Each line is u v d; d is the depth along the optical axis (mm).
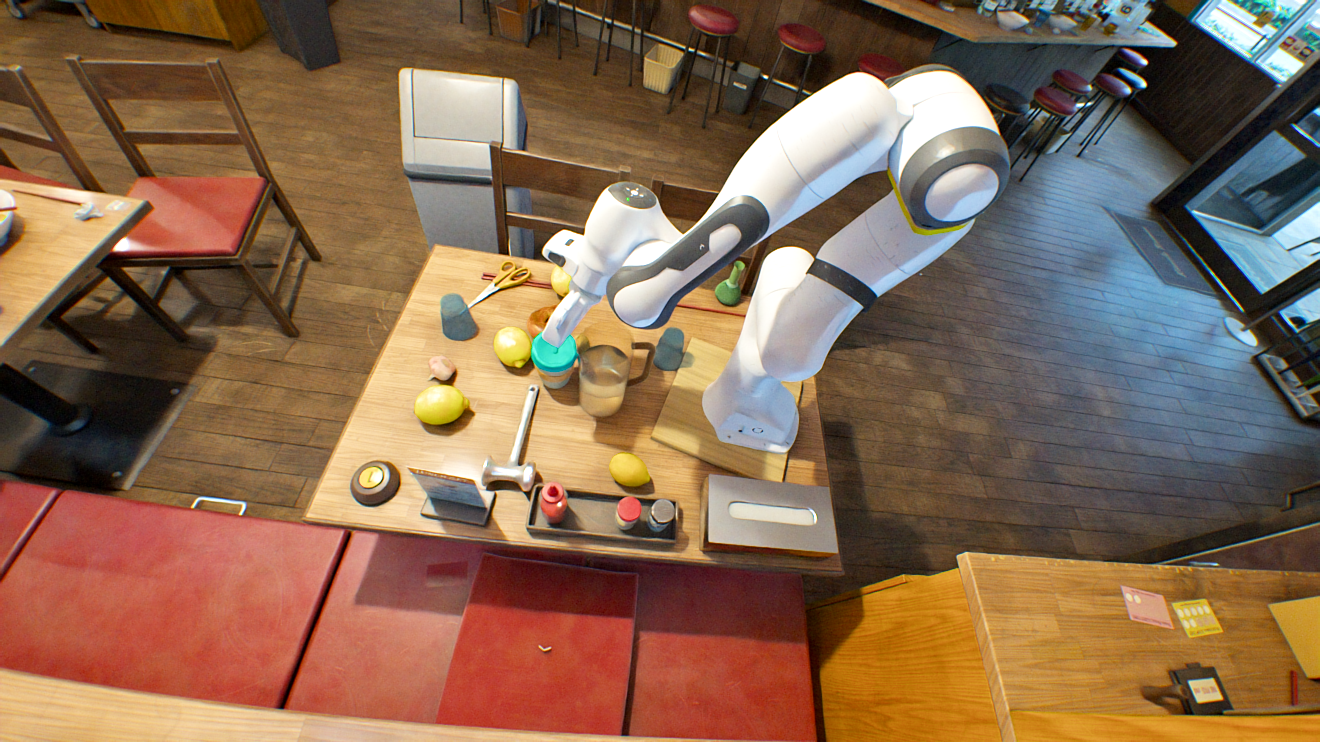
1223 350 2822
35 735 418
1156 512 1988
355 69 2769
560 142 2704
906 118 487
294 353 1673
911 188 475
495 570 983
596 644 940
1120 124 4925
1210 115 4559
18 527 882
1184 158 4768
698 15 2622
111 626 831
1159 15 5161
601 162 2665
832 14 2946
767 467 977
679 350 1128
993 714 647
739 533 835
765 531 846
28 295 893
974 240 2944
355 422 886
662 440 969
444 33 3209
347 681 866
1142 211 3740
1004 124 3641
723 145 3011
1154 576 787
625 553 845
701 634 1030
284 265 1650
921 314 2435
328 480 818
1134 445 2194
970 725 682
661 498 884
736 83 3118
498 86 1397
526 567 997
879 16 2867
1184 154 4780
